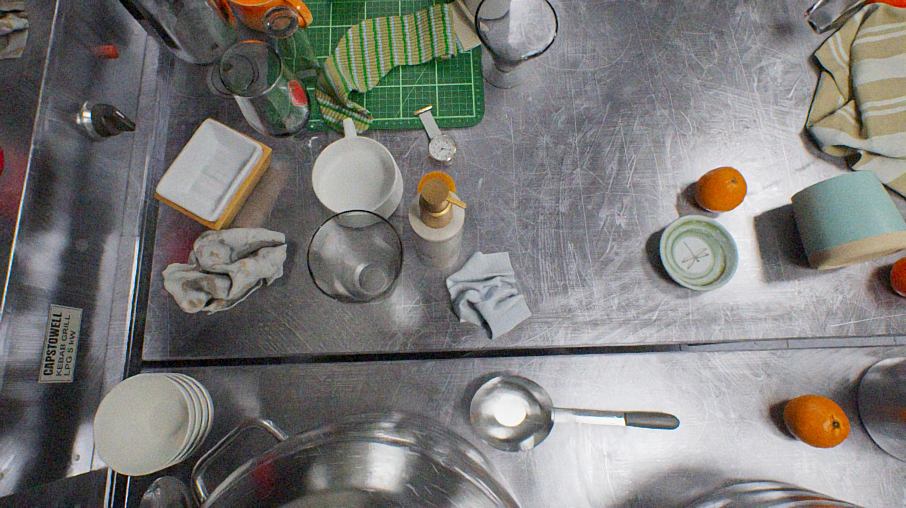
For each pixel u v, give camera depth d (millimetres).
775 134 646
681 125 650
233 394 571
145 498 527
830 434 511
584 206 624
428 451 409
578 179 632
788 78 665
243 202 619
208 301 593
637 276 602
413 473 380
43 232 522
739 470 548
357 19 689
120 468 472
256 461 419
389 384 573
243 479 388
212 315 593
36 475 504
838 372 573
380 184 627
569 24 688
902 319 587
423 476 380
